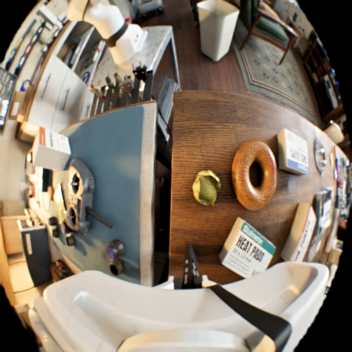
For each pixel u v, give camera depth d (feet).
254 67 2.781
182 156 0.716
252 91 2.795
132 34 1.183
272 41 1.740
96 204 0.820
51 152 0.709
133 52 1.362
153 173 0.786
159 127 2.353
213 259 0.631
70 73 1.794
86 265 0.823
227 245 0.579
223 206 0.646
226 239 0.625
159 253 2.968
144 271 0.714
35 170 1.285
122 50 1.258
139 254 0.728
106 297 0.174
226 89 3.007
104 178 0.816
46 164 0.709
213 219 0.653
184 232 0.683
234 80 2.960
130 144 0.787
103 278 0.249
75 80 2.025
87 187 0.742
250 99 0.639
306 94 1.966
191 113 0.722
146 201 0.743
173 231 0.696
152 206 0.770
